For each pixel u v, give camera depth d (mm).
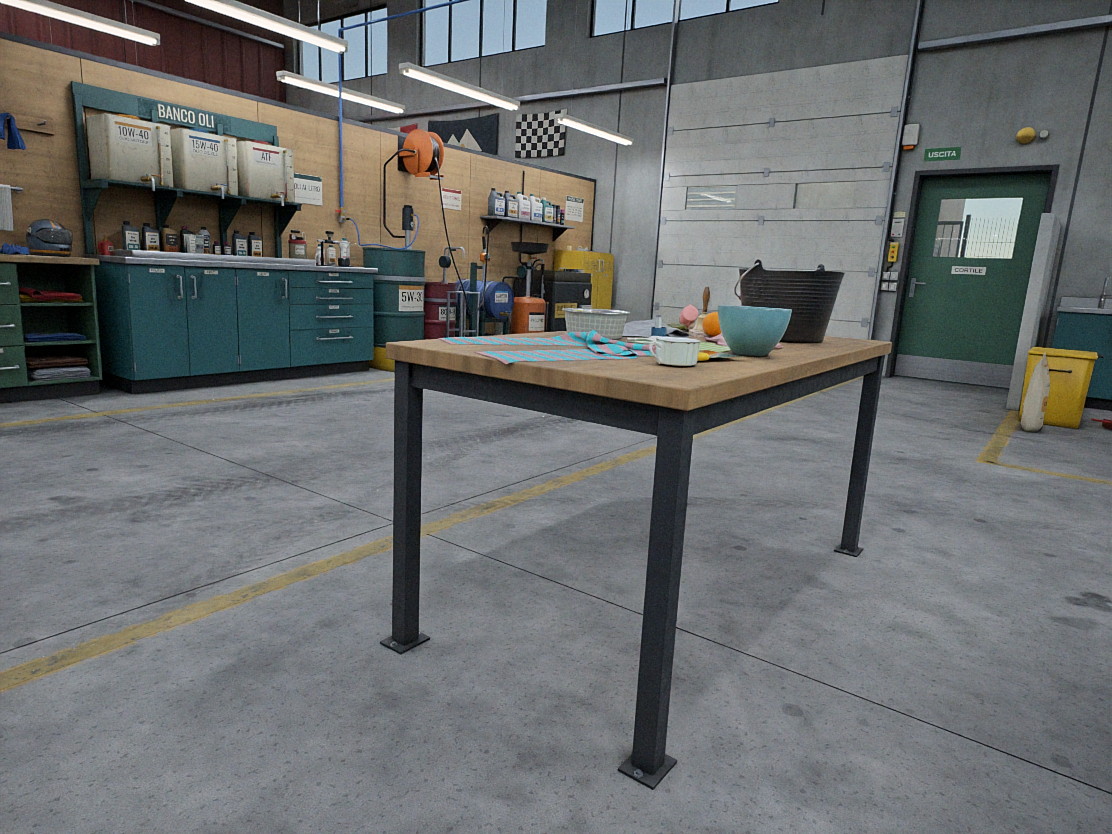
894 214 7468
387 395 5164
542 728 1517
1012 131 6791
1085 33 6401
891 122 7325
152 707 1527
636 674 1739
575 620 1989
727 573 2360
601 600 2118
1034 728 1621
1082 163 6515
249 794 1296
